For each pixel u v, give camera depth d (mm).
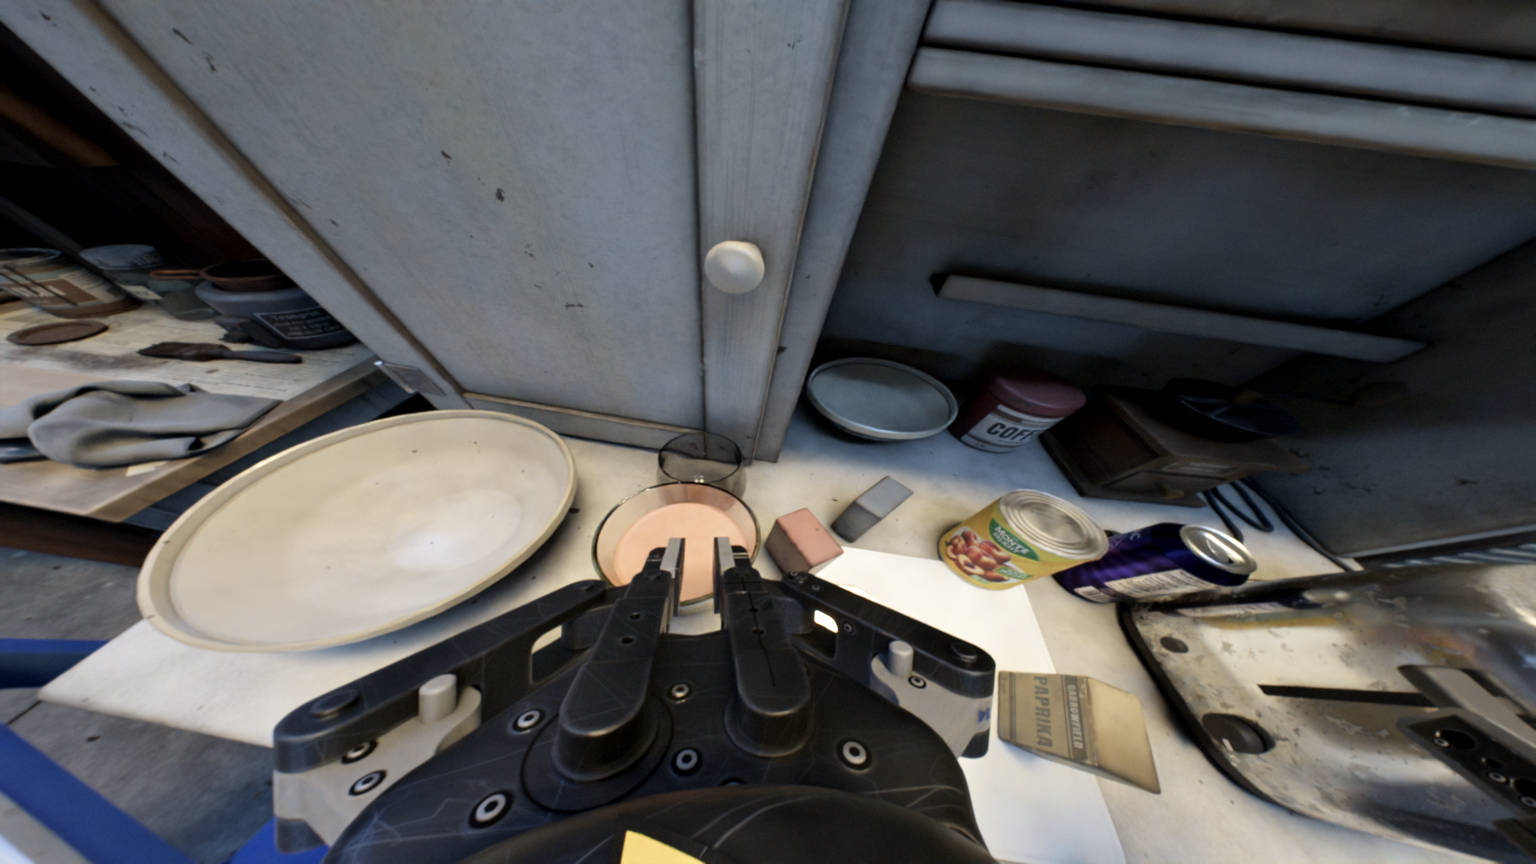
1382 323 401
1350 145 134
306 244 230
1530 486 299
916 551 343
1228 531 402
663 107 147
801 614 106
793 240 178
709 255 166
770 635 75
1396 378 381
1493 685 159
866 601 99
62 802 179
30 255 527
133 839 176
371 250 233
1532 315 319
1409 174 306
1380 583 196
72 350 496
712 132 147
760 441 376
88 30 151
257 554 242
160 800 652
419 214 205
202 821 639
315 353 543
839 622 93
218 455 403
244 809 654
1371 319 407
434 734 59
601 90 145
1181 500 417
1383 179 311
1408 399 370
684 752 52
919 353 550
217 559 225
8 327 519
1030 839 205
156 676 224
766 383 273
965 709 68
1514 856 154
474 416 325
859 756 52
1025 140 326
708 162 156
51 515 803
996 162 342
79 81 169
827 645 102
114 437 364
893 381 503
